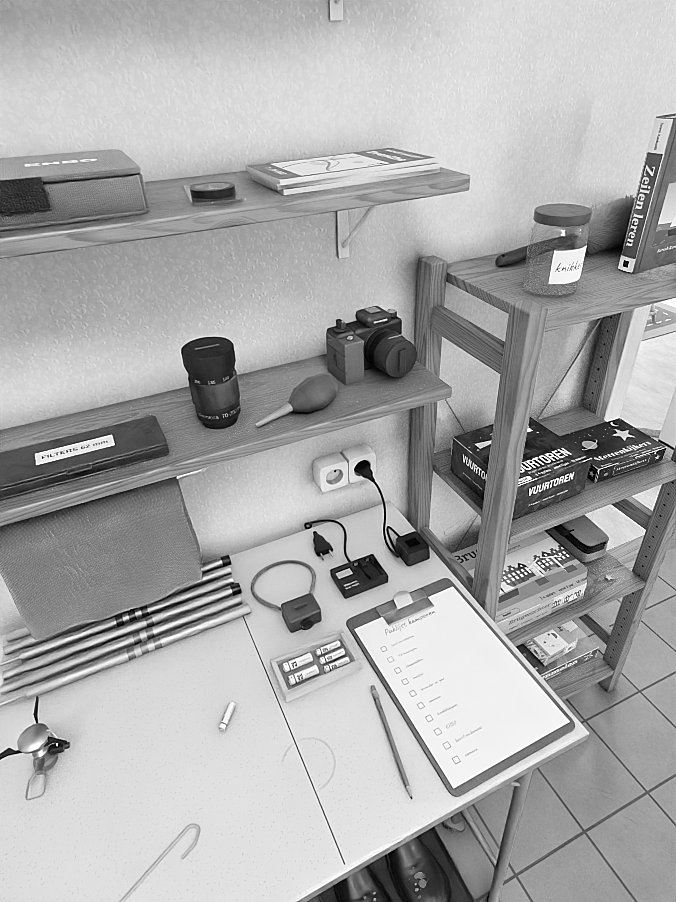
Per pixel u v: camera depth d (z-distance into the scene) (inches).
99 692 38.30
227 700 37.46
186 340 38.05
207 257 36.00
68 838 31.53
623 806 57.53
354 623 41.76
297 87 33.51
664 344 138.38
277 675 37.97
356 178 30.12
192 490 44.11
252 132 33.65
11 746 35.68
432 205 40.82
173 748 35.11
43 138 29.77
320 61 33.37
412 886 51.01
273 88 33.02
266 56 32.12
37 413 36.36
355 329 38.68
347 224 38.61
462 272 41.16
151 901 29.14
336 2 31.98
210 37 30.65
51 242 24.45
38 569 33.42
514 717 35.74
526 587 53.83
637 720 64.36
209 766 34.17
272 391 38.65
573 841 55.23
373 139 36.80
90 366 36.28
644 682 67.97
